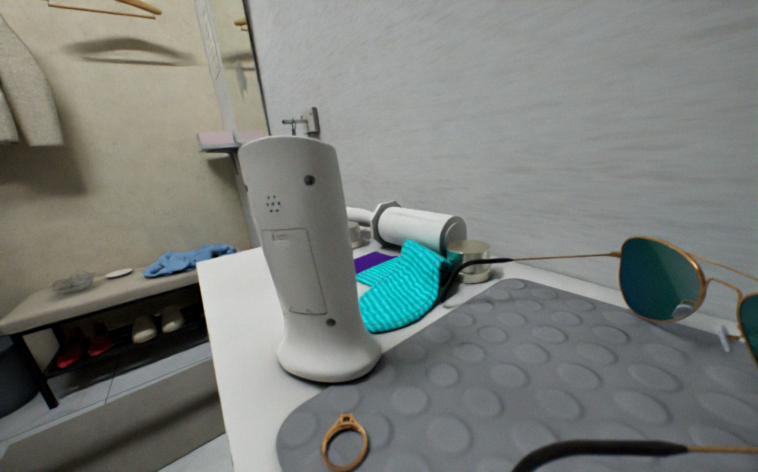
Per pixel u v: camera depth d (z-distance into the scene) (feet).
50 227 4.436
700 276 0.475
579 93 0.733
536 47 0.788
